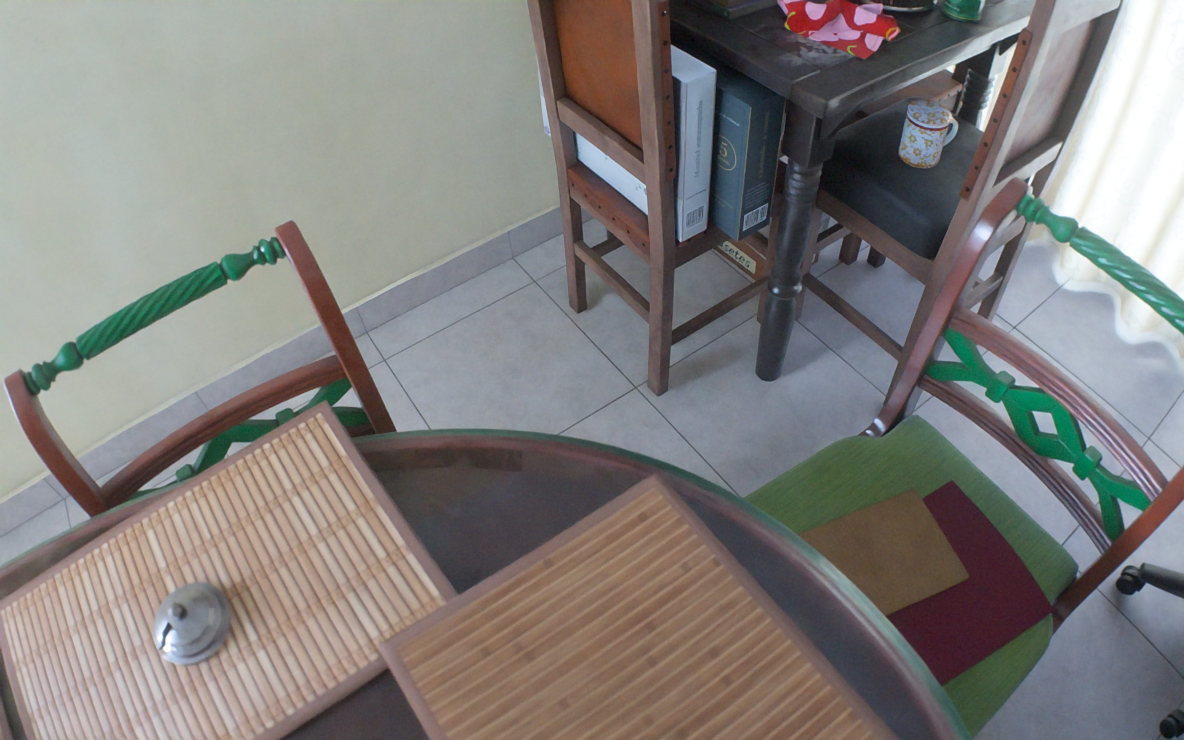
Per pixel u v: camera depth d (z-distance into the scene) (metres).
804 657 0.584
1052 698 1.194
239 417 0.924
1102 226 1.693
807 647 0.589
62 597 0.643
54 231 1.248
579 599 0.631
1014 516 0.963
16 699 0.568
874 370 1.722
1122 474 1.481
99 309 1.408
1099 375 1.662
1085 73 1.167
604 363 1.788
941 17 1.218
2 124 1.063
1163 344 1.707
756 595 0.623
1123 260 0.755
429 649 0.607
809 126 1.185
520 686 0.585
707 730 0.552
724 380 1.733
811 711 0.555
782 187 1.475
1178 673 1.169
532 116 1.784
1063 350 1.720
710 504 0.694
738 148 1.230
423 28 1.471
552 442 0.754
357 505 0.703
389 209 1.713
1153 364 1.668
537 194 1.958
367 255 1.758
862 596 0.642
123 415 1.598
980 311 1.682
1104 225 1.688
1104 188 1.633
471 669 0.596
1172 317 0.714
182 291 0.821
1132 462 0.780
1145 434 1.540
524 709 0.572
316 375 0.940
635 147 1.305
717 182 1.330
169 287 0.819
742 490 1.545
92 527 0.708
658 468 0.729
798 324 1.829
